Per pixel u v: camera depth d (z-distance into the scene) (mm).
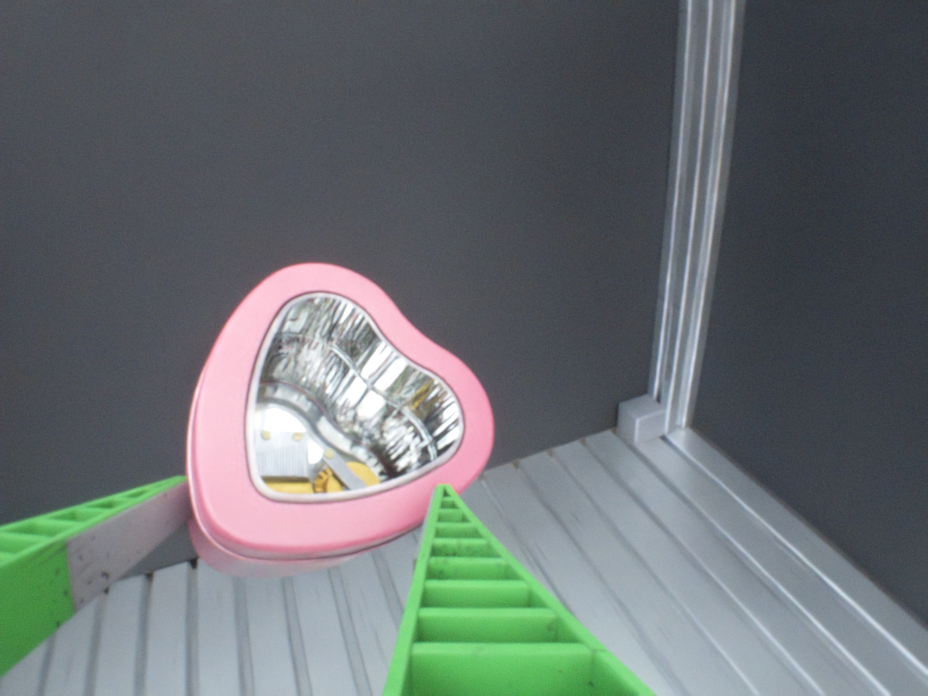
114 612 448
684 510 520
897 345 375
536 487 568
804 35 379
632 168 495
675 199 511
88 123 326
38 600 103
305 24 350
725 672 390
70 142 326
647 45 446
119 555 131
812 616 409
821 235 415
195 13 322
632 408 608
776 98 420
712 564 463
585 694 77
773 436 514
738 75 446
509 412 567
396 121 401
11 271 343
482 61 404
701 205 492
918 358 361
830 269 415
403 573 479
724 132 467
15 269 344
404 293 465
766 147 443
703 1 413
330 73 370
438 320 489
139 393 415
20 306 355
